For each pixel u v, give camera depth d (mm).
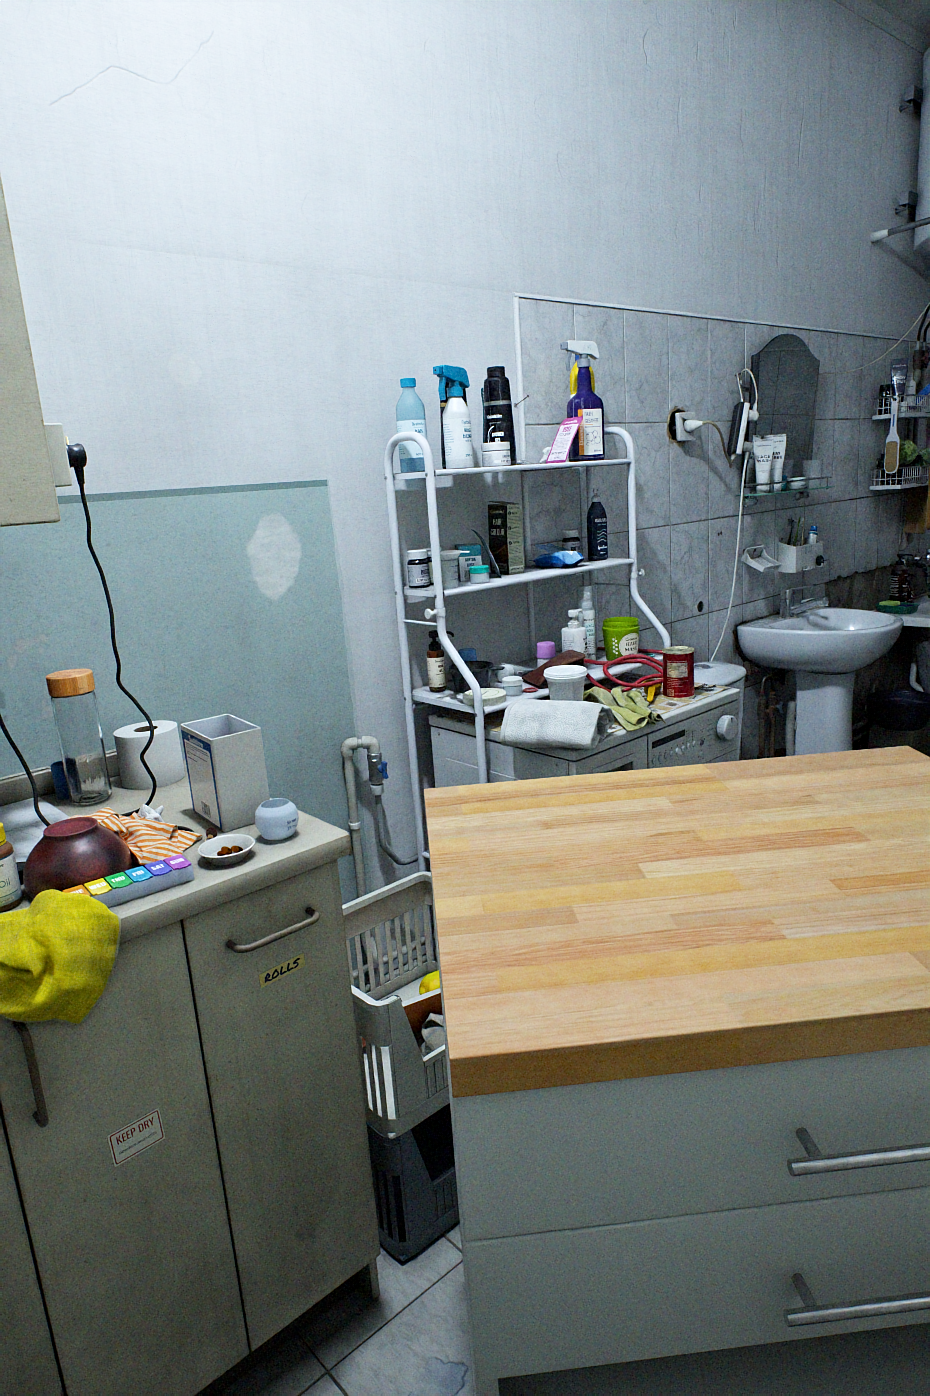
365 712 2042
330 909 1333
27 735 1557
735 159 2681
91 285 1526
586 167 2271
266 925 1261
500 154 2080
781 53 2763
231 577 1773
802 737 3107
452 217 2013
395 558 1970
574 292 2305
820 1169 725
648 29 2353
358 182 1842
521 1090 722
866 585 3661
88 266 1519
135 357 1592
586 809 1210
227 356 1705
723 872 997
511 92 2076
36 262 1465
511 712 1796
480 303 2102
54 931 1049
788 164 2871
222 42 1617
